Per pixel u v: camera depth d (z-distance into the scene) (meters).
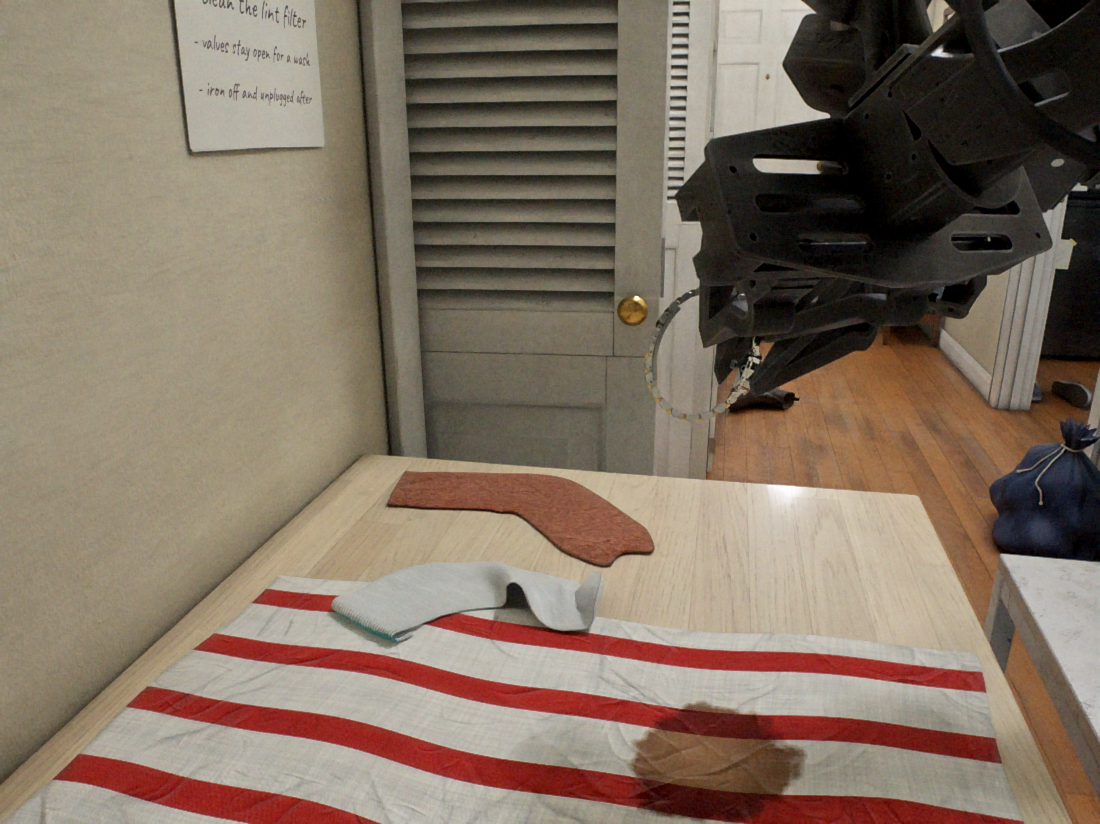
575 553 0.652
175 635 0.551
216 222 0.592
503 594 0.583
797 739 0.452
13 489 0.427
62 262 0.451
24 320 0.428
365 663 0.522
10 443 0.423
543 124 0.883
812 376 4.021
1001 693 0.485
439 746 0.450
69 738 0.453
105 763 0.433
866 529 0.691
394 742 0.453
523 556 0.654
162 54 0.519
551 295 0.957
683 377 2.379
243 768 0.433
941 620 0.560
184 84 0.539
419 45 0.873
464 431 1.015
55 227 0.444
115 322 0.496
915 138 0.258
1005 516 2.359
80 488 0.476
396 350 0.898
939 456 3.035
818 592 0.598
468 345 0.975
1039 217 0.309
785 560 0.643
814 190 0.271
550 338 0.959
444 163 0.916
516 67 0.869
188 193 0.557
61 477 0.460
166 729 0.460
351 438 0.841
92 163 0.468
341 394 0.812
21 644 0.436
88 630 0.487
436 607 0.578
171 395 0.554
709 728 0.462
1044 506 2.253
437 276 0.962
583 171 0.894
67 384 0.461
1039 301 3.353
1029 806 0.400
